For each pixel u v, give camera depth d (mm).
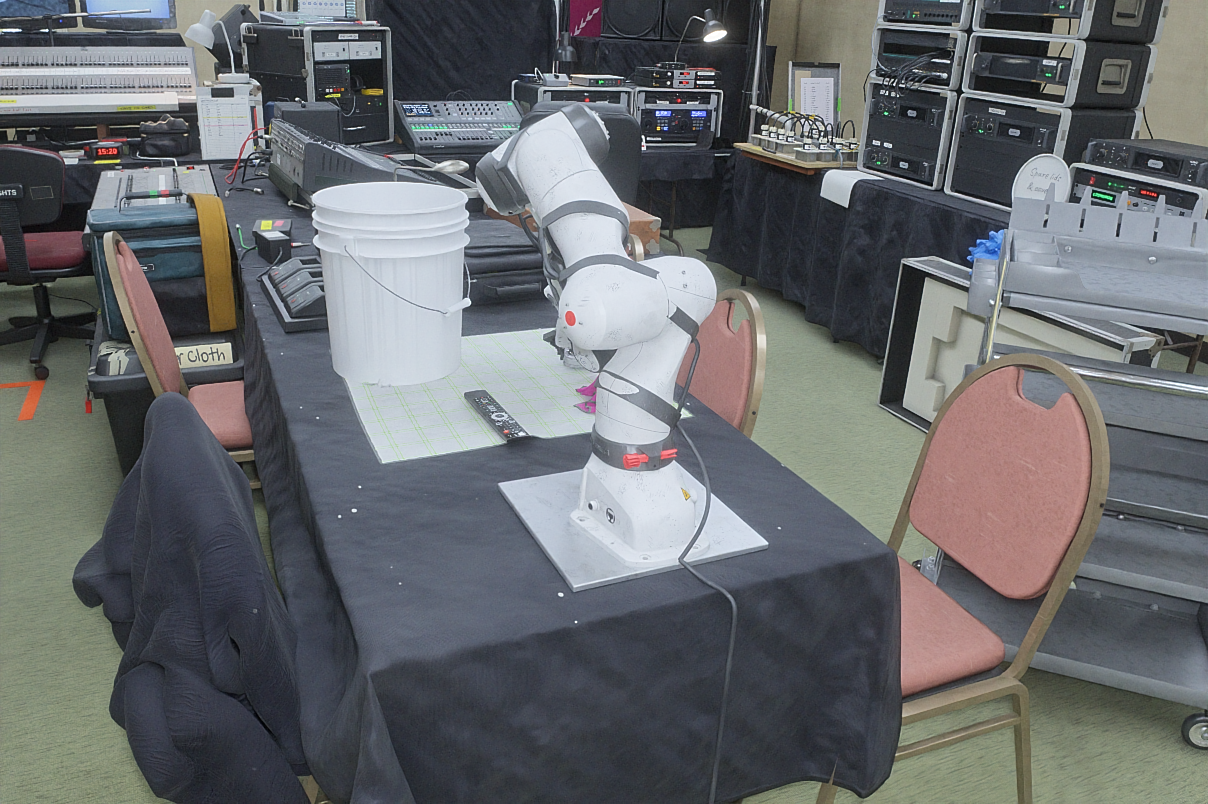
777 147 4763
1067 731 2119
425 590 1254
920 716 1545
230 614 1248
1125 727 2136
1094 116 3403
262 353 2140
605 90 5159
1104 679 2084
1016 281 1908
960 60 3776
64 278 5026
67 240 3887
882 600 1418
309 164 3166
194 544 1214
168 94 4373
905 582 1811
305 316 2183
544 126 1441
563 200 1313
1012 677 1638
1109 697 2233
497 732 1224
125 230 2803
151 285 2688
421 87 5249
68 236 3949
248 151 4347
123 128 4750
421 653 1130
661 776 1389
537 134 1355
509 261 2385
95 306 4610
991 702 2204
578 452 1659
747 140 5778
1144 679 2049
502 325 2280
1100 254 2149
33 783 1841
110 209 2724
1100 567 2049
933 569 2496
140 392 2699
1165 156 3047
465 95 5359
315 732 1335
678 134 5313
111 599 1310
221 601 1230
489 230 2574
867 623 1435
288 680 1327
